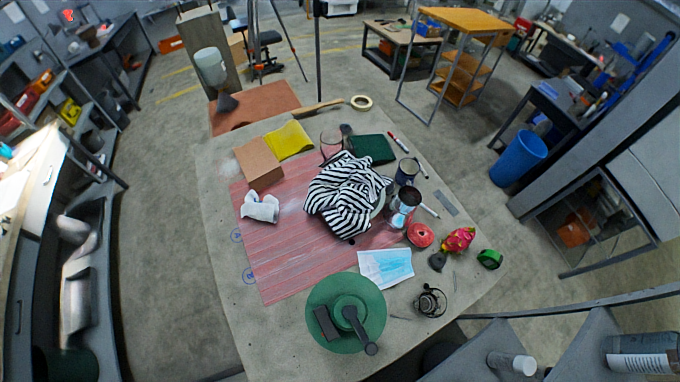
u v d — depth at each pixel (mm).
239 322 552
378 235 717
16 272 425
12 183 556
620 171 782
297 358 517
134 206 1448
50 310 791
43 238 924
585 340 308
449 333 1075
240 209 734
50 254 949
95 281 952
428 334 564
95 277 964
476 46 3179
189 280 1222
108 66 1505
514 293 1282
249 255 655
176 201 1504
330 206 685
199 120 1982
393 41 2092
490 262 636
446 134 2040
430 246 707
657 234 636
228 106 1379
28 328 390
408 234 707
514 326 1164
